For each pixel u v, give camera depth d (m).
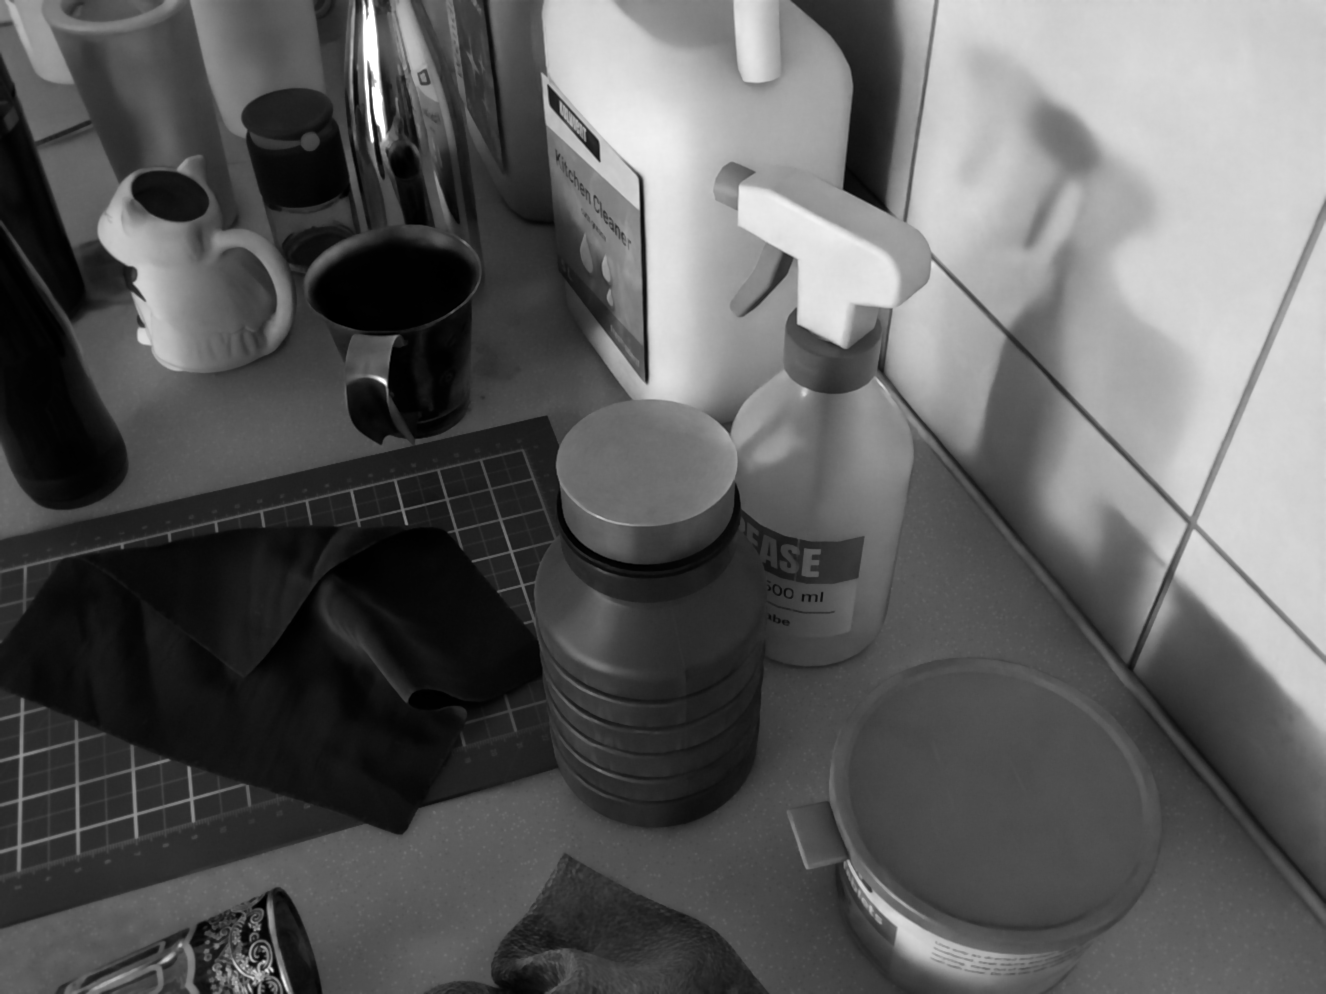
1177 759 0.608
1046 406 0.641
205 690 0.636
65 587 0.675
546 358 0.818
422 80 0.725
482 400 0.791
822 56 0.639
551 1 0.697
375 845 0.581
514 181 0.902
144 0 0.817
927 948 0.490
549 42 0.702
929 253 0.492
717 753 0.550
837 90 0.642
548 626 0.512
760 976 0.537
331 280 0.736
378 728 0.619
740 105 0.621
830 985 0.534
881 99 0.704
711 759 0.550
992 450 0.703
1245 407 0.512
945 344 0.717
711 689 0.512
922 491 0.732
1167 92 0.500
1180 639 0.596
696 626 0.498
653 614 0.494
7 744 0.617
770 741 0.617
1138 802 0.498
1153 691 0.629
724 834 0.583
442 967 0.541
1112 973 0.536
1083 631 0.660
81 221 0.931
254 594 0.669
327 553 0.669
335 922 0.556
